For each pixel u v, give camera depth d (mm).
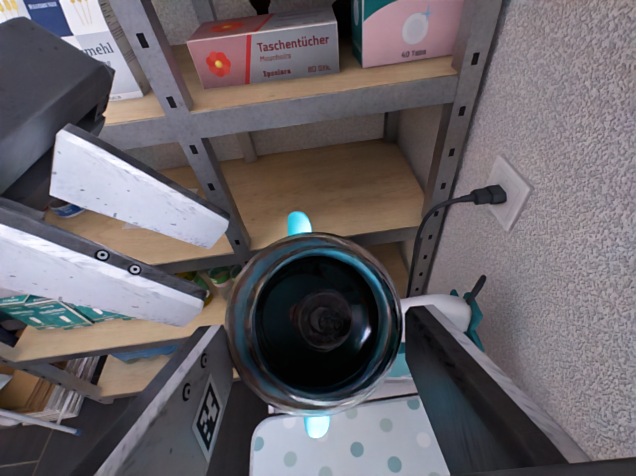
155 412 54
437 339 70
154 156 923
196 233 127
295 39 446
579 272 340
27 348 964
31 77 84
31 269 83
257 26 461
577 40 302
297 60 467
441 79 442
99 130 135
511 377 507
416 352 81
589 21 287
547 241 381
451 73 443
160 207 116
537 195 387
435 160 570
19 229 75
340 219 713
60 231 81
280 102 442
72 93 93
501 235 478
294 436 409
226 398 88
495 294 520
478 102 488
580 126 312
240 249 666
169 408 57
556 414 411
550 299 391
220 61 462
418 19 449
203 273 1103
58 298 96
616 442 323
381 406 423
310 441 403
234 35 439
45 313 914
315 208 748
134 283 88
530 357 449
